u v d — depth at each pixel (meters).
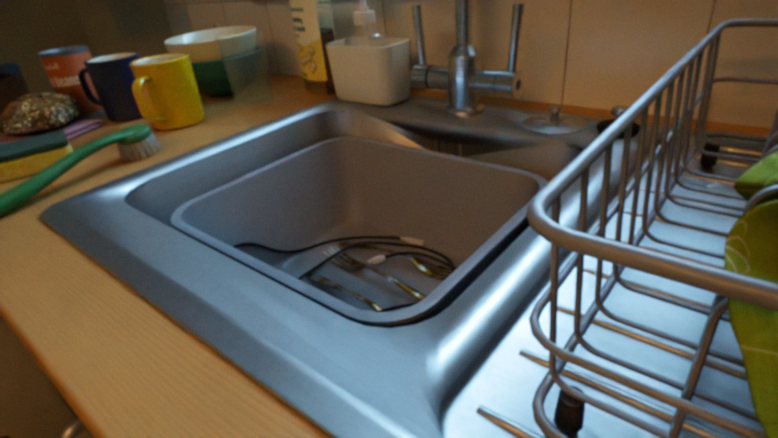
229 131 0.661
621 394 0.235
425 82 0.632
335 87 0.724
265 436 0.227
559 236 0.140
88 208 0.471
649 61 0.541
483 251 0.395
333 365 0.259
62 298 0.344
